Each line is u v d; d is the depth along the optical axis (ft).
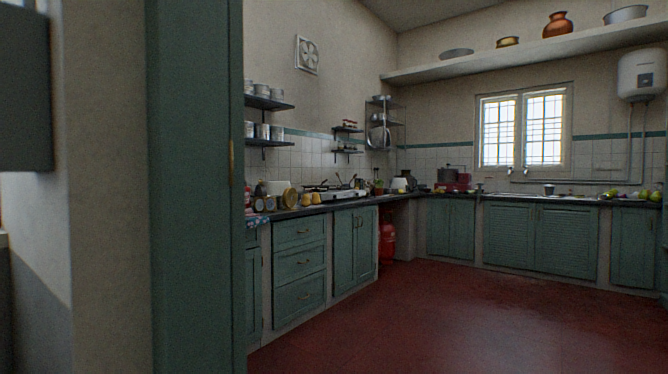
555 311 7.719
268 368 5.479
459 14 13.024
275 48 8.613
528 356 5.835
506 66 11.791
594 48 10.053
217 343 2.094
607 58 10.270
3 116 1.555
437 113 13.766
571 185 10.949
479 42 12.631
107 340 1.746
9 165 1.577
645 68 8.955
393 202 12.325
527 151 12.163
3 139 1.557
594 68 10.479
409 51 14.469
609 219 9.018
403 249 12.126
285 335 6.586
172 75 1.809
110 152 1.736
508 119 12.527
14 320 2.849
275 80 8.643
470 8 12.543
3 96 1.553
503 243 10.703
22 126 1.611
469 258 11.360
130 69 1.805
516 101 12.300
